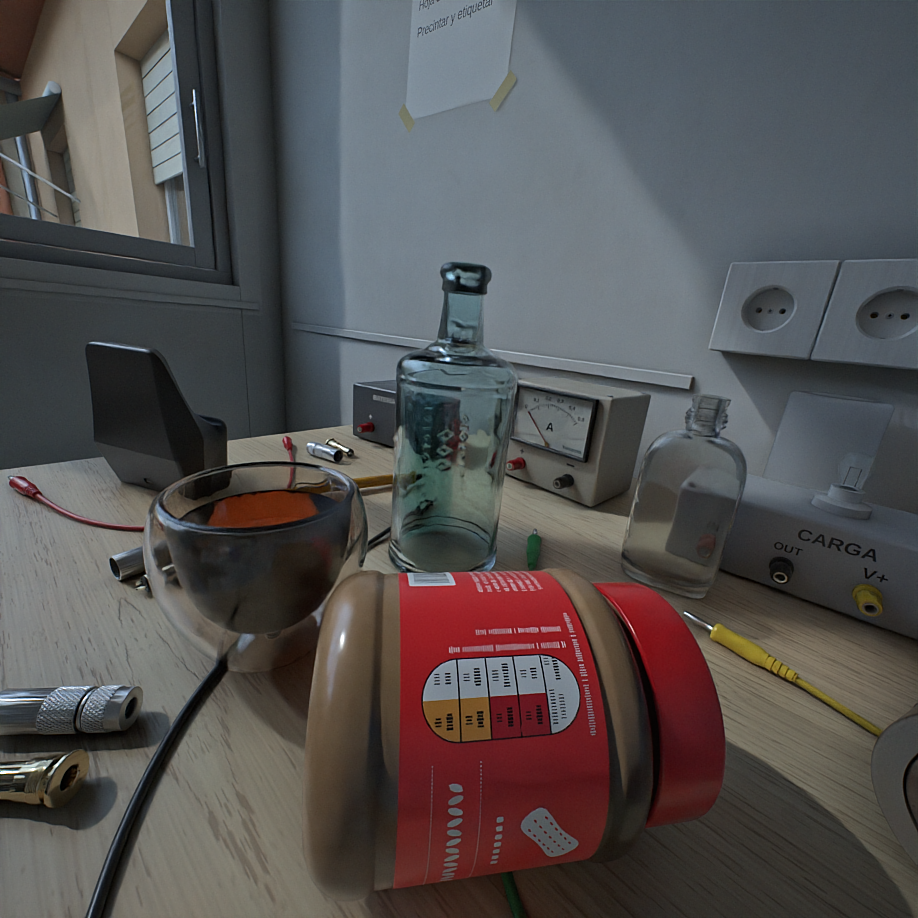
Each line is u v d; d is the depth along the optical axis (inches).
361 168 31.14
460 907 4.72
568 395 15.49
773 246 16.30
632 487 18.83
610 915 4.77
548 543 13.10
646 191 18.89
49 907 4.43
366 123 29.97
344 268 34.61
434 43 24.95
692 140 17.43
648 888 5.04
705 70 16.75
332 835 3.49
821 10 14.38
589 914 4.76
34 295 29.80
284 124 36.73
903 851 5.68
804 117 15.11
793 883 5.22
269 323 42.22
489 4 22.24
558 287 22.48
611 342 21.11
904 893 5.22
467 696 3.95
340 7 29.69
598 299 21.17
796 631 10.02
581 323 21.97
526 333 24.27
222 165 37.12
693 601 10.82
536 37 20.95
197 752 6.08
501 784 3.77
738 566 11.92
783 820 5.92
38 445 32.06
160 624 8.39
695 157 17.47
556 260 22.29
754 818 5.91
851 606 10.50
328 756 3.58
